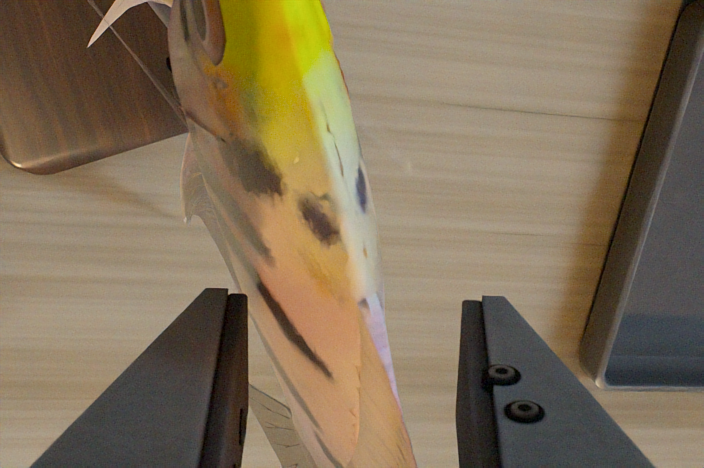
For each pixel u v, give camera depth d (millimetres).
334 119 136
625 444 138
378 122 256
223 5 136
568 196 275
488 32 256
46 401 256
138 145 236
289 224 140
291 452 202
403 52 252
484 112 262
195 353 150
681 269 287
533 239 277
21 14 222
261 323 166
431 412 285
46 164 233
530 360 150
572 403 144
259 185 142
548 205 275
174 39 156
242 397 158
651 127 272
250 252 153
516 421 140
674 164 277
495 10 255
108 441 136
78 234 246
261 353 267
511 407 142
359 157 140
